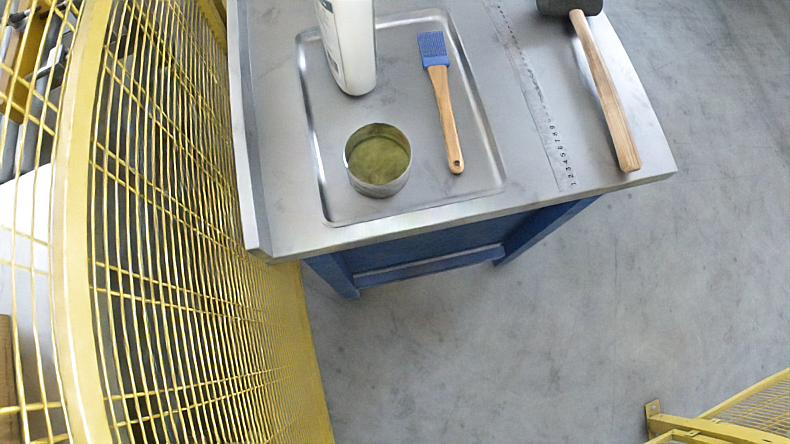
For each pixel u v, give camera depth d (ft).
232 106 1.635
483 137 1.787
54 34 2.551
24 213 2.107
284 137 1.810
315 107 1.839
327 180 1.752
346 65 1.612
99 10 1.028
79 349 0.777
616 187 1.774
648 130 1.802
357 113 1.827
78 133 0.920
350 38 1.449
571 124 1.809
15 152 2.241
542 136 1.791
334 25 1.388
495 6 1.979
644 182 1.804
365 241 1.728
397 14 1.897
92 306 2.340
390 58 1.897
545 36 1.934
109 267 1.084
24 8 2.170
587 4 1.830
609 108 1.743
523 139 1.791
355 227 1.706
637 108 1.832
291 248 1.688
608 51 1.916
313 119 1.820
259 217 1.579
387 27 1.942
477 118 1.810
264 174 1.769
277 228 1.710
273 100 1.859
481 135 1.792
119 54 4.536
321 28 1.567
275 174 1.768
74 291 0.813
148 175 4.032
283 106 1.849
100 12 1.036
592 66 1.797
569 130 1.801
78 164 0.910
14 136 2.330
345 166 1.647
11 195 2.144
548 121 1.809
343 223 1.642
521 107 1.831
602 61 1.786
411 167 1.760
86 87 0.967
